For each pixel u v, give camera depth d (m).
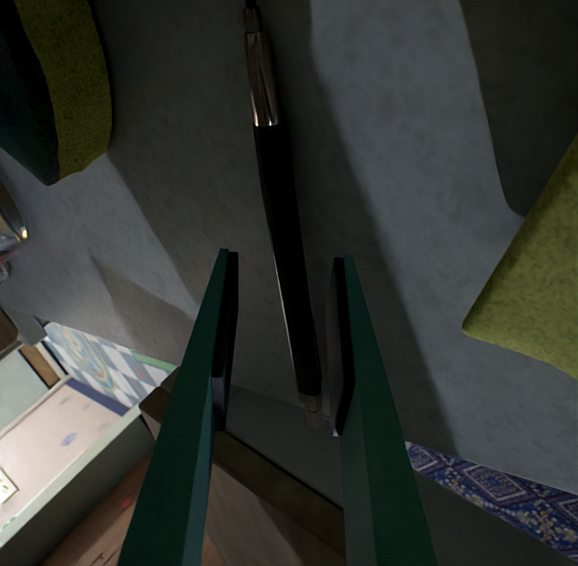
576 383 0.109
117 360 3.858
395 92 0.095
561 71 0.075
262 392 0.218
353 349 0.090
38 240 0.290
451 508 0.216
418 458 1.942
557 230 0.062
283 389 0.203
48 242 0.280
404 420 0.161
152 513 0.066
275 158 0.115
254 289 0.170
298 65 0.105
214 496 0.286
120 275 0.240
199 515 0.078
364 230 0.122
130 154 0.168
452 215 0.103
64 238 0.259
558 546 1.711
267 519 0.244
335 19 0.093
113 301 0.269
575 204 0.058
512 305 0.073
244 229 0.153
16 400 5.140
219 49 0.115
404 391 0.152
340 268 0.106
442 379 0.137
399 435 0.077
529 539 0.203
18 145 0.155
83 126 0.149
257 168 0.133
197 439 0.074
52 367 5.382
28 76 0.126
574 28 0.070
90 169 0.193
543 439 0.126
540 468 0.133
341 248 0.131
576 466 0.124
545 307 0.070
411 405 0.154
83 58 0.136
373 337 0.091
